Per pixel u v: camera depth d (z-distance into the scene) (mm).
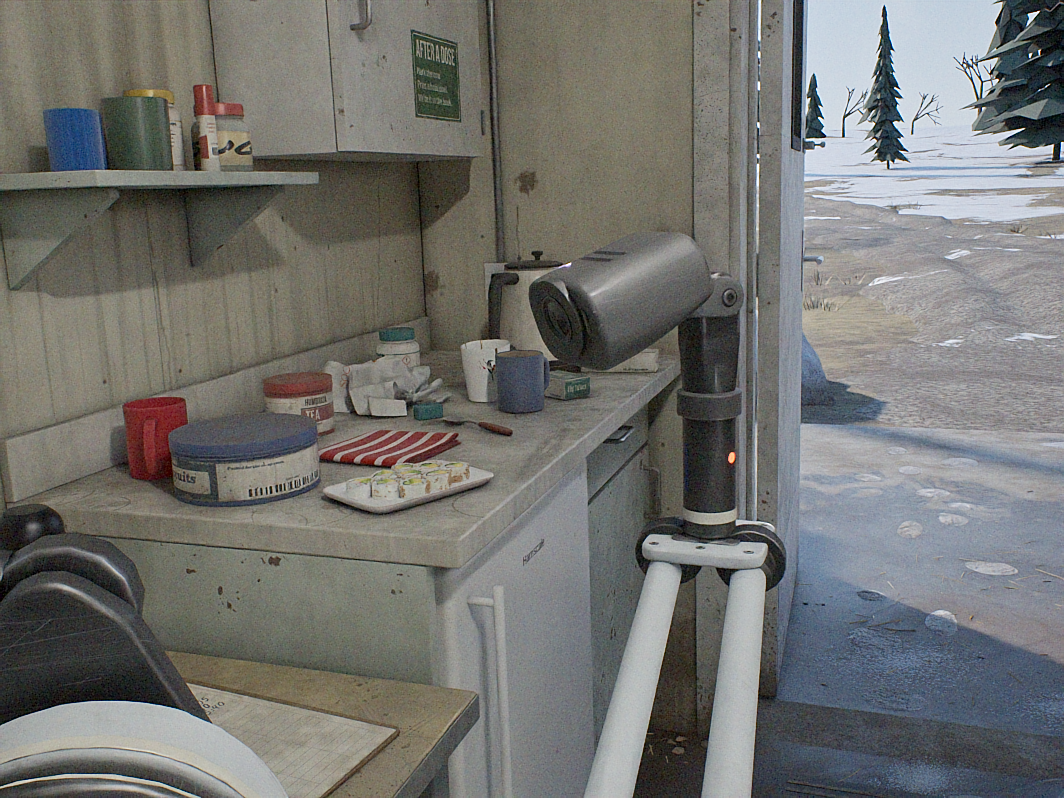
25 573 183
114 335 1491
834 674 2711
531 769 1449
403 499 1241
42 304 1366
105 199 1238
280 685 1121
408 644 1157
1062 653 2790
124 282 1507
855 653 2826
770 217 2362
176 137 1472
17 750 156
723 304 527
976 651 2816
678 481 2336
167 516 1236
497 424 1647
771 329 2410
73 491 1353
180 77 1611
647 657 469
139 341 1540
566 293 484
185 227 1631
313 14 1611
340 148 1642
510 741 1364
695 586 2371
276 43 1642
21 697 176
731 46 2120
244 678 1141
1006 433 5136
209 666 1174
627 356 492
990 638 2891
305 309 1966
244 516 1218
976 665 2737
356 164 2132
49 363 1380
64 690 178
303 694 1099
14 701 176
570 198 2293
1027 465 4568
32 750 155
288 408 1587
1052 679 2651
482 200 2362
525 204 2330
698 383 539
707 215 2185
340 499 1236
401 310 2344
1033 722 2448
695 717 2434
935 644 2865
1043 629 2938
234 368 1762
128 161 1350
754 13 2194
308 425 1335
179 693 183
